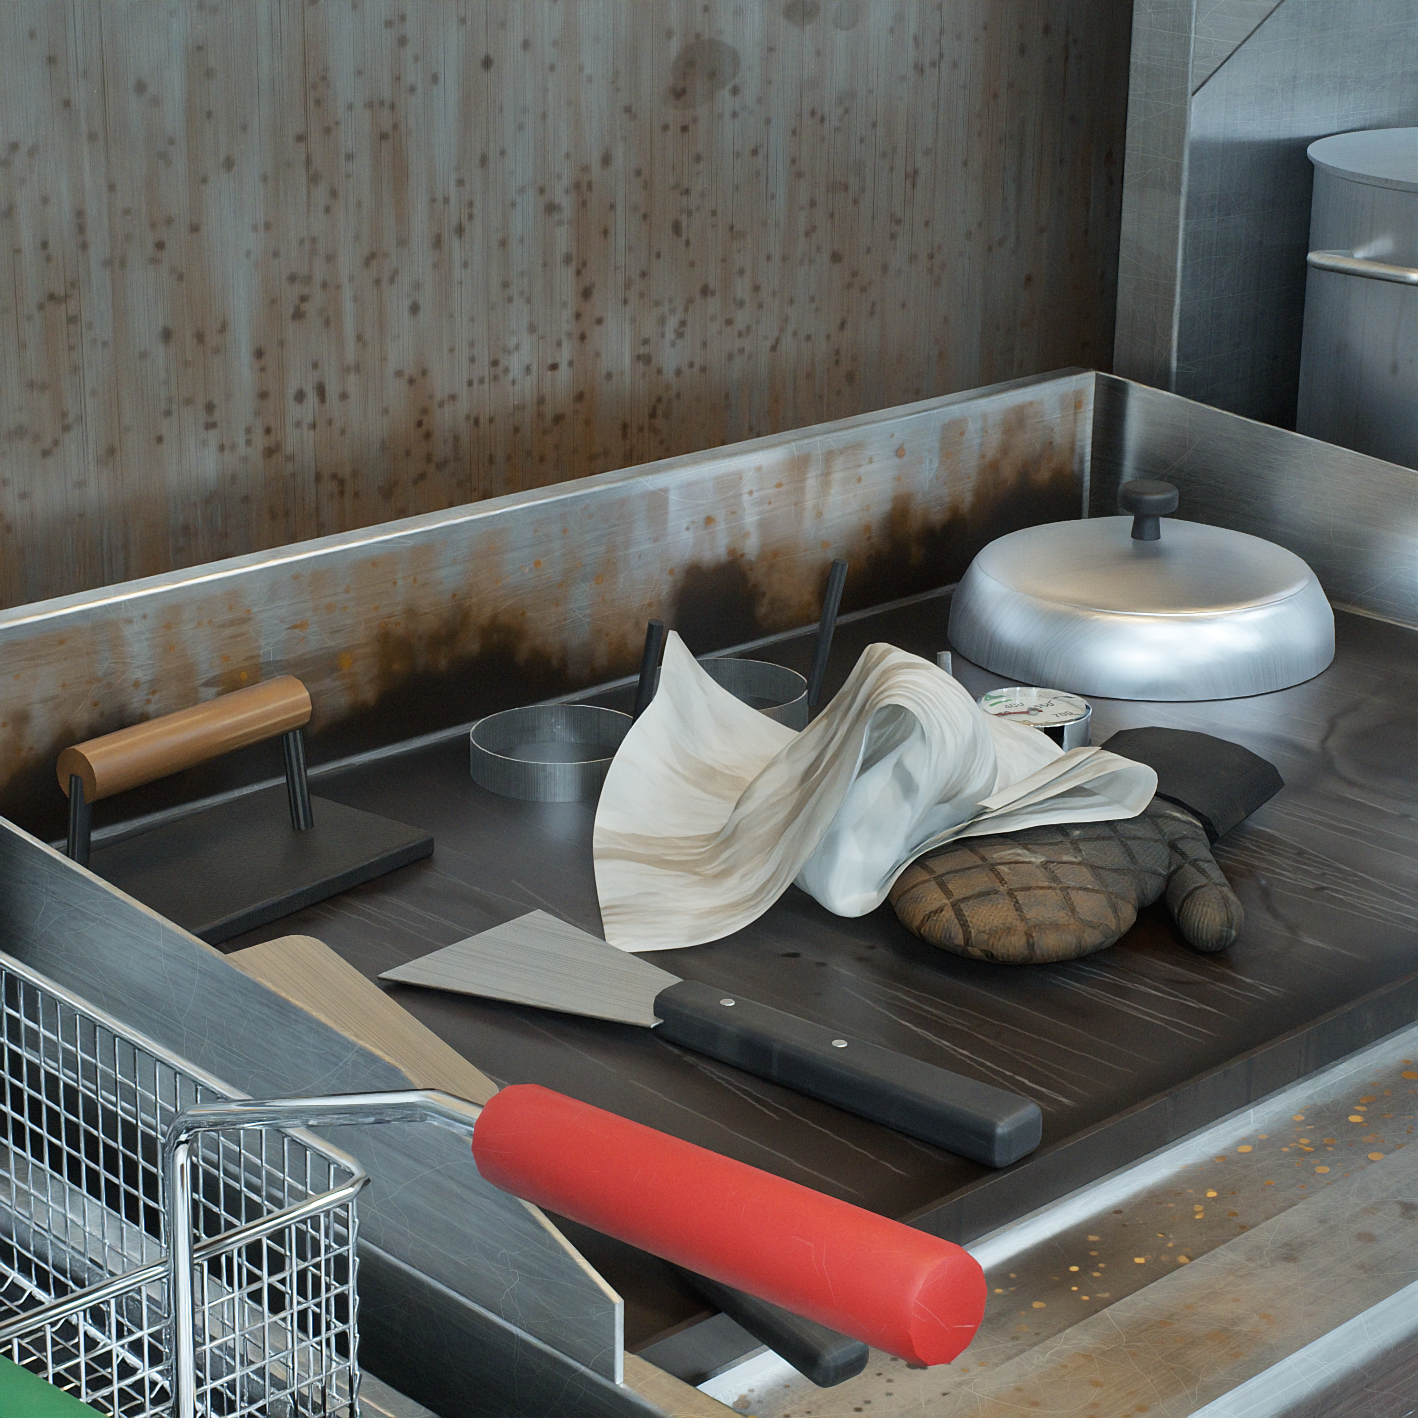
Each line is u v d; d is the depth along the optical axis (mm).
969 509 1882
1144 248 1954
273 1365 1077
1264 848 1491
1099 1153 1213
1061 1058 1269
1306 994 1331
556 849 1480
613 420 1792
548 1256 1041
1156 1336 1063
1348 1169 1241
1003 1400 1023
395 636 1589
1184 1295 1089
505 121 1682
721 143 1798
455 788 1556
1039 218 2012
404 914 1403
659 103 1757
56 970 1237
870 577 1834
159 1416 1093
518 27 1673
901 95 1894
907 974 1347
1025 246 2009
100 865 1423
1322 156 1924
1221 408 2004
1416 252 1853
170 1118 1198
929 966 1355
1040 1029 1295
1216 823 1460
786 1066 1231
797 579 1792
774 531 1768
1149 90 1925
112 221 1525
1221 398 2001
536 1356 1058
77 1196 1195
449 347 1693
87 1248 1129
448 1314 1091
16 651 1433
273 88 1572
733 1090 1238
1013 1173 1176
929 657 1763
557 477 1772
